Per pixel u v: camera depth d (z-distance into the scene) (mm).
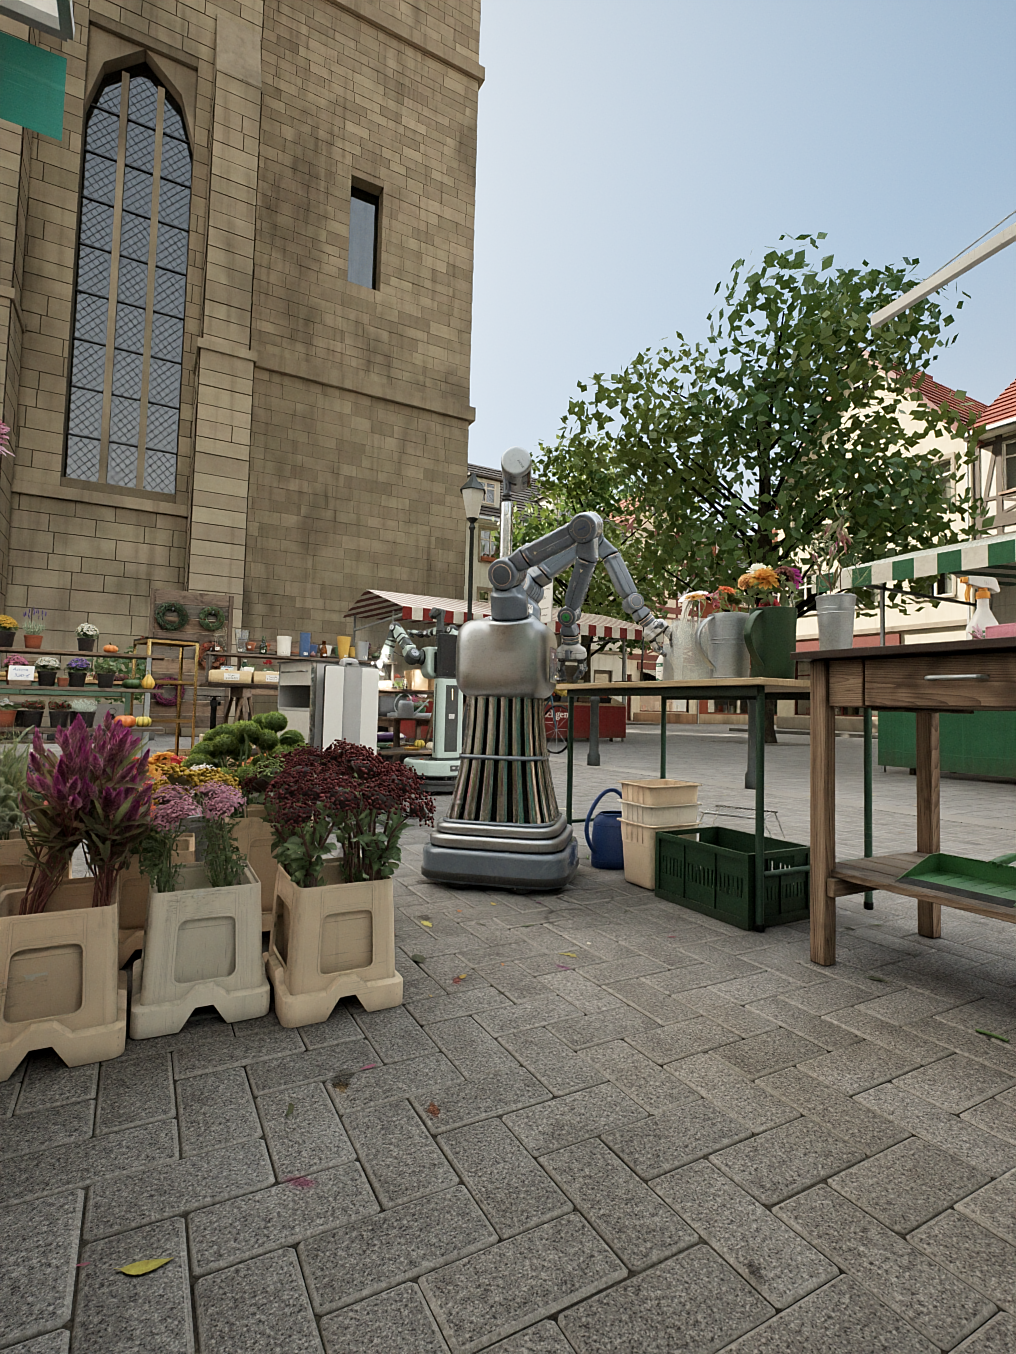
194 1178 889
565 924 1977
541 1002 1447
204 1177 891
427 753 5343
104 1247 774
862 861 1820
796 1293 736
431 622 14445
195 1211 834
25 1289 716
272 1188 875
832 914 1709
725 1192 886
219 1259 761
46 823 1159
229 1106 1050
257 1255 772
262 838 1761
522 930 1916
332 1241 790
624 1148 970
